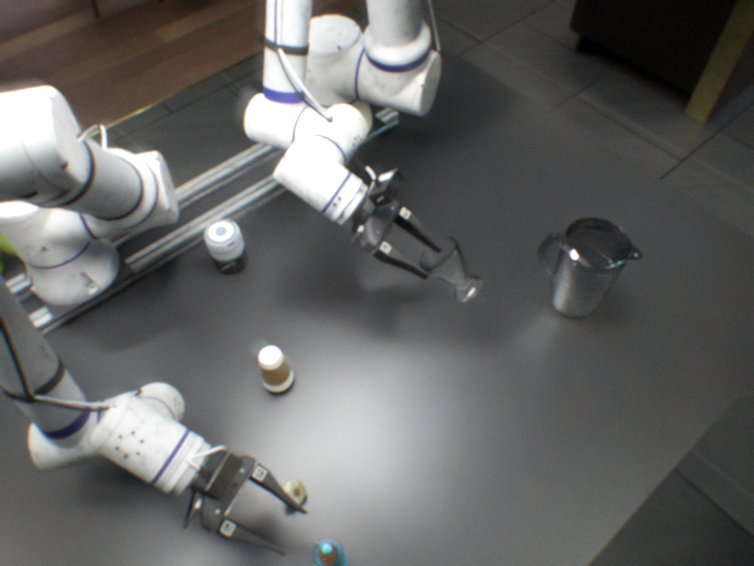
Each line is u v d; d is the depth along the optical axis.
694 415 1.273
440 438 1.254
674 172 2.668
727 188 2.607
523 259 1.519
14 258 2.450
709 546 1.780
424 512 1.169
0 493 1.204
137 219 1.205
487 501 1.179
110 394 1.325
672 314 1.418
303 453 1.241
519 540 1.137
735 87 2.835
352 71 1.512
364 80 1.511
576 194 1.644
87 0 3.564
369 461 1.229
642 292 1.455
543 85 3.034
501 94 1.895
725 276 1.478
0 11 3.511
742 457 1.931
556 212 1.608
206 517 0.991
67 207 0.898
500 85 1.921
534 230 1.573
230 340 1.398
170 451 0.977
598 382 1.321
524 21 3.363
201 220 1.560
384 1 1.283
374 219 1.235
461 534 1.145
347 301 1.455
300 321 1.425
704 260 1.508
